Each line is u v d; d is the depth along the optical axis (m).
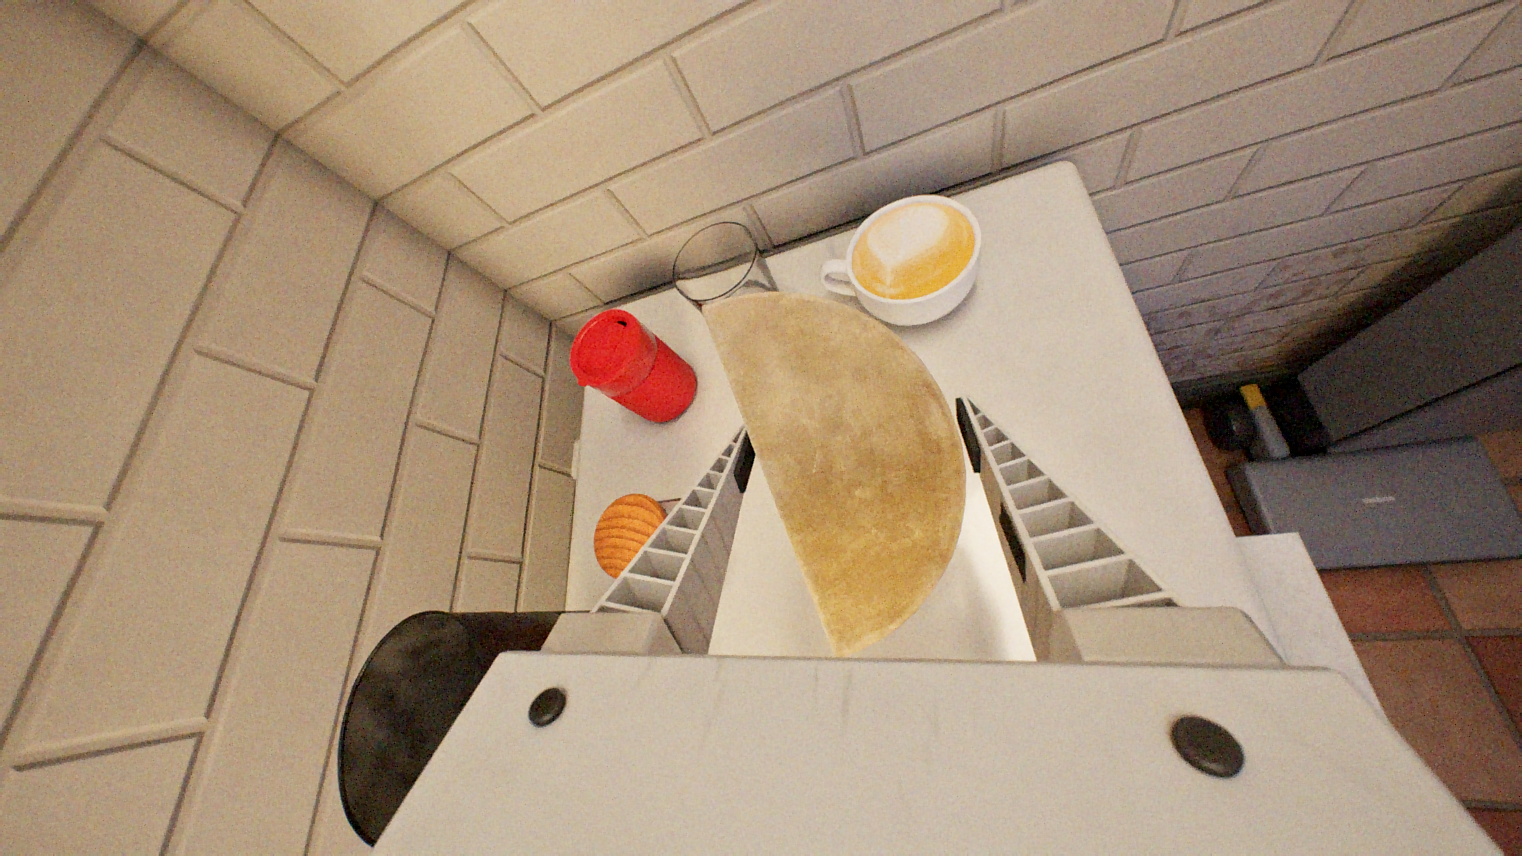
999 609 0.322
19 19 0.280
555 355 0.648
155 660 0.282
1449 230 0.575
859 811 0.059
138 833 0.265
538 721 0.079
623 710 0.078
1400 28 0.362
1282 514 0.857
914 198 0.384
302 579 0.352
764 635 0.376
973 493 0.352
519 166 0.432
